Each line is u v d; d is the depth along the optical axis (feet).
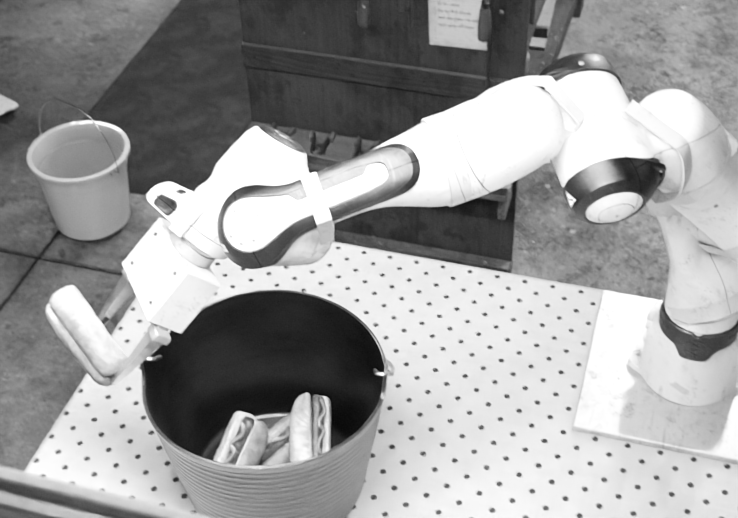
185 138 12.778
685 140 4.673
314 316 5.773
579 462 5.865
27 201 12.052
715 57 13.689
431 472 5.844
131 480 5.859
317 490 5.203
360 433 5.098
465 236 10.718
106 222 11.392
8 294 11.025
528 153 4.514
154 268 5.157
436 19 9.368
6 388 10.145
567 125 4.595
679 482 5.758
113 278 11.149
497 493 5.739
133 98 13.374
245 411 6.080
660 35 14.077
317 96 10.205
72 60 14.023
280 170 4.944
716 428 5.949
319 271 6.963
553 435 5.997
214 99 13.313
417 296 6.782
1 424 9.846
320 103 10.244
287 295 5.750
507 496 5.724
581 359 6.381
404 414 6.128
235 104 13.237
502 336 6.526
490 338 6.517
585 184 4.543
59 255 11.416
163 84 13.578
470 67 9.561
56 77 13.758
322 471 5.098
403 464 5.886
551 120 4.498
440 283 6.858
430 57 9.613
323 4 9.593
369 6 9.047
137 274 5.226
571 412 6.107
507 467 5.855
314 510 5.328
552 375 6.301
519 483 5.780
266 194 4.622
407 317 6.657
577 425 5.988
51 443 6.049
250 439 5.534
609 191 4.514
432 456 5.918
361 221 10.977
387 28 9.558
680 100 4.714
